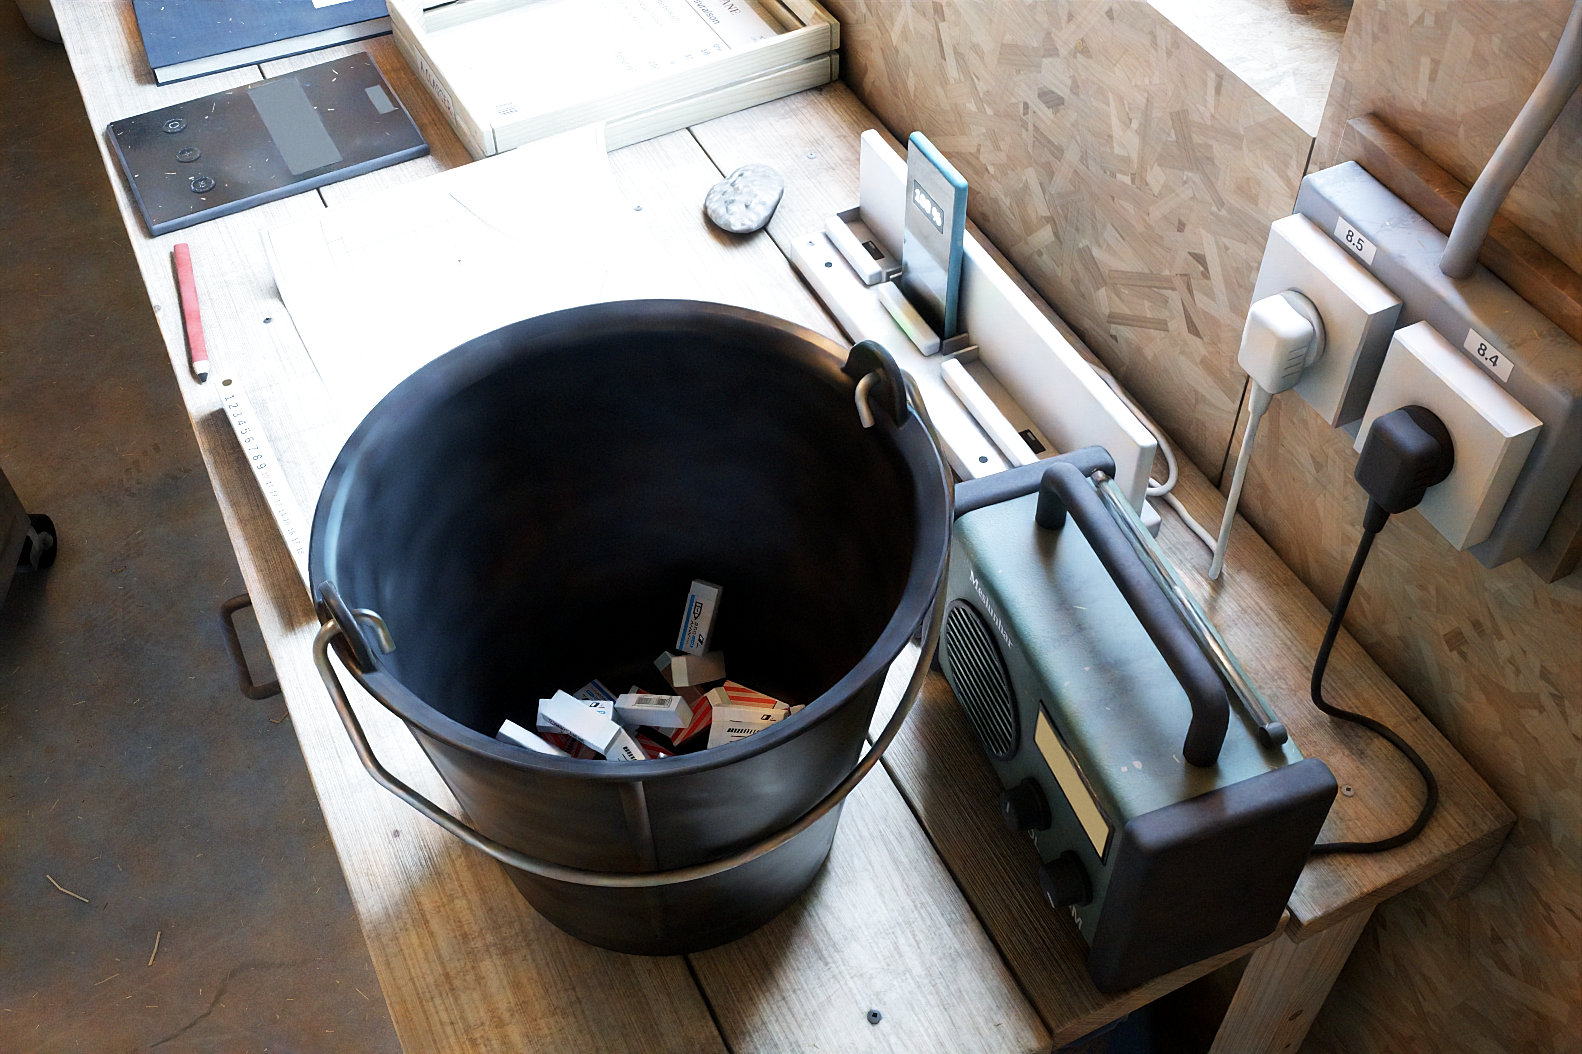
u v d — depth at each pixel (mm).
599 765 677
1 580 1943
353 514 785
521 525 924
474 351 852
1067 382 1077
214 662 1984
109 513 2154
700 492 942
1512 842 978
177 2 1554
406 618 841
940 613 828
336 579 750
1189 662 779
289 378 1225
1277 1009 1170
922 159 1126
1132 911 806
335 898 1764
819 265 1270
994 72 1236
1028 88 1197
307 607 1074
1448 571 946
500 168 1326
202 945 1729
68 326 2410
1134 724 815
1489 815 954
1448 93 818
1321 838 945
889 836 951
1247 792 782
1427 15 813
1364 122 866
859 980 890
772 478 914
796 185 1378
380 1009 1677
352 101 1452
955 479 1144
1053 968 893
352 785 980
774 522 933
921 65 1344
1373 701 1010
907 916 916
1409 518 962
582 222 1346
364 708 1018
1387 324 829
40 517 2083
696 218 1349
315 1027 1665
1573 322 770
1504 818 952
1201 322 1093
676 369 888
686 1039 869
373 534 806
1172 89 1033
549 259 1314
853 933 909
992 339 1159
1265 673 1026
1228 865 803
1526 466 781
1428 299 804
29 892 1775
